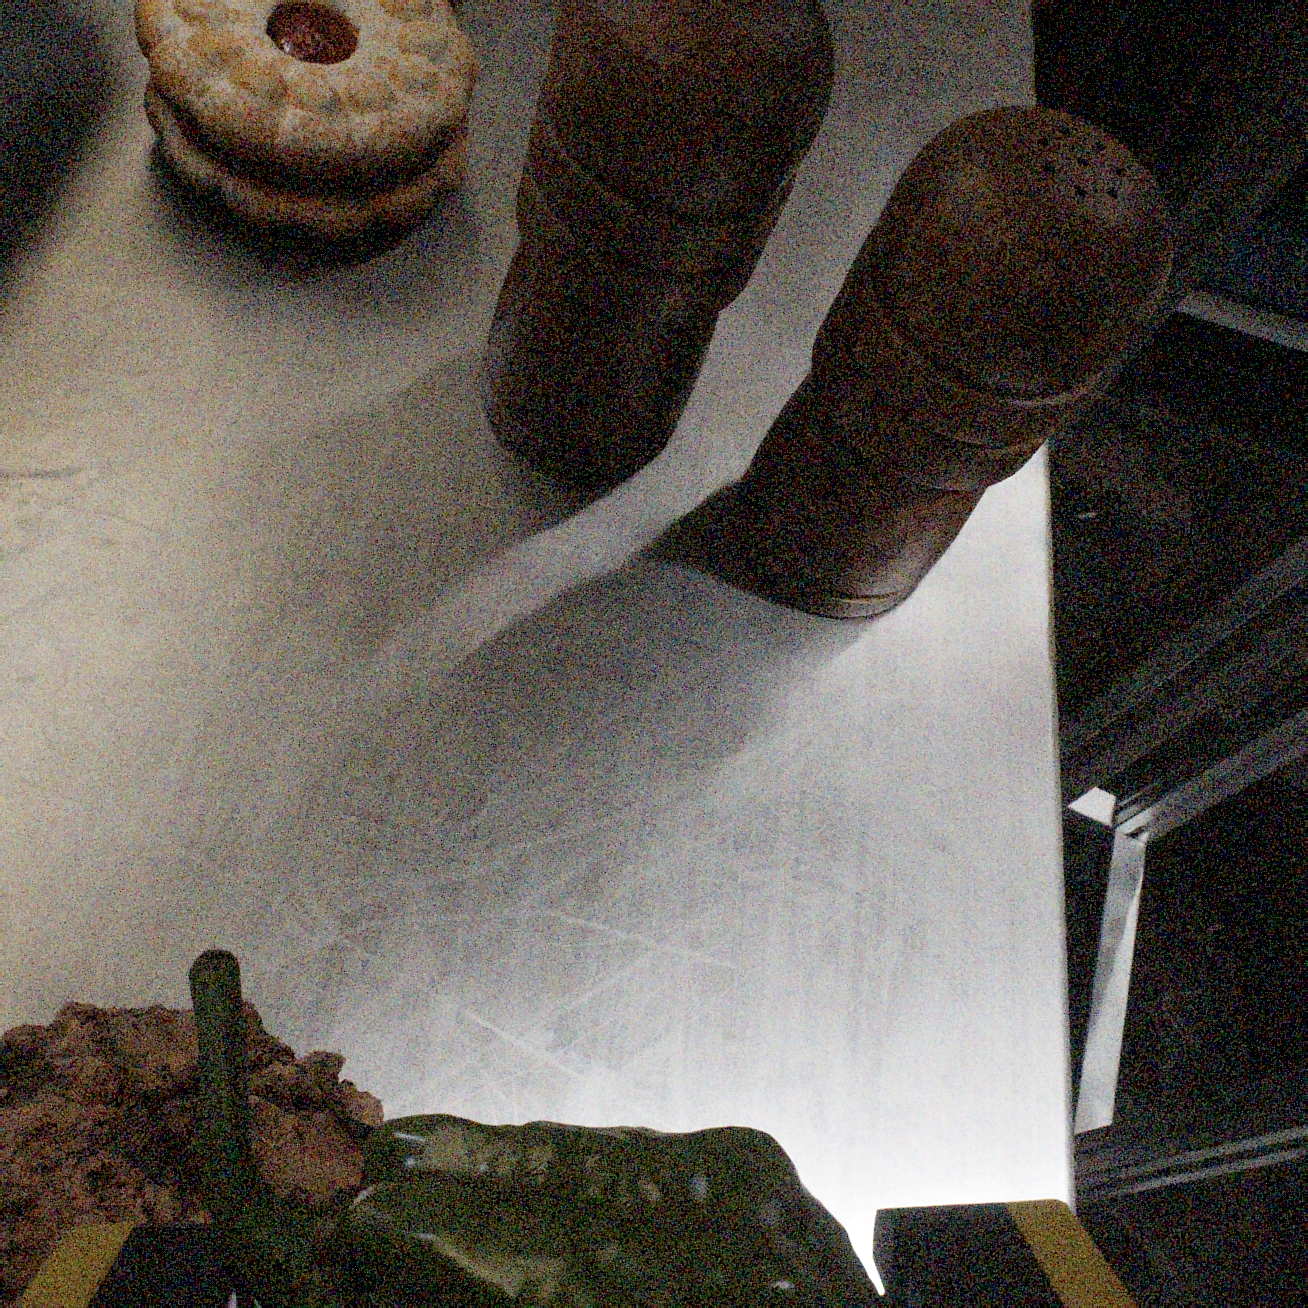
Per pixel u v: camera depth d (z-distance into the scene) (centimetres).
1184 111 153.5
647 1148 9.0
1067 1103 22.9
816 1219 9.1
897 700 26.0
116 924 20.2
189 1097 13.1
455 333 27.6
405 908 21.5
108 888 20.4
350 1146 14.1
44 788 20.9
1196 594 51.6
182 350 25.6
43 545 22.9
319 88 25.6
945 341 19.9
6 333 24.8
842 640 26.4
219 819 21.4
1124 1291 8.9
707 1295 7.9
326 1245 8.8
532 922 21.9
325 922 21.0
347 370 26.4
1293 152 70.3
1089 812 129.1
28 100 27.7
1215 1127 93.8
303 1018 20.3
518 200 22.7
